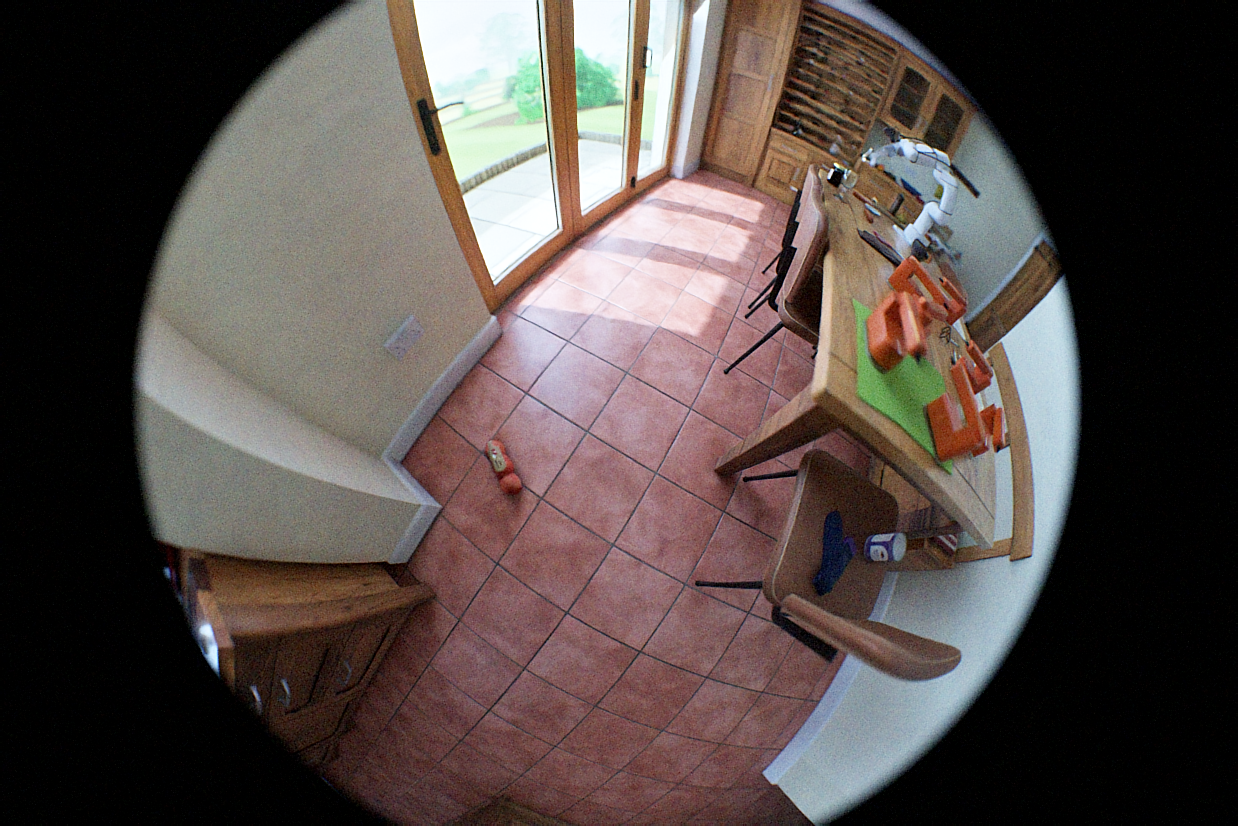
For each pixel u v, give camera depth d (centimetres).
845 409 35.3
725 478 104.4
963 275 125.2
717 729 56.8
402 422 98.5
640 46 76.4
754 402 118.2
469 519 96.2
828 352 38.8
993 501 22.5
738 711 60.3
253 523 23.5
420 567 86.1
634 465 106.8
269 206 20.1
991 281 89.9
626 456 108.4
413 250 67.5
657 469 106.2
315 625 26.4
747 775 37.9
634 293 143.4
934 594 41.5
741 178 217.9
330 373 59.2
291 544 34.4
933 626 32.1
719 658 73.7
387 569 83.6
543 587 87.0
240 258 19.2
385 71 20.3
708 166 226.4
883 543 42.5
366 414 79.1
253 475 24.0
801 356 130.0
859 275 50.1
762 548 92.1
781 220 194.8
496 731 55.7
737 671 70.0
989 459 27.8
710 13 60.8
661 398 118.5
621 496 101.9
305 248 35.5
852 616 41.2
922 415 33.6
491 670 70.3
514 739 54.6
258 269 25.3
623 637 79.3
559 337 131.0
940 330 46.2
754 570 88.6
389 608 54.7
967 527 24.1
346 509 52.5
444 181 69.6
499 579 87.3
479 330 117.8
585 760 50.9
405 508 78.0
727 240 170.2
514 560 90.8
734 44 92.8
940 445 28.4
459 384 120.4
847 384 36.1
